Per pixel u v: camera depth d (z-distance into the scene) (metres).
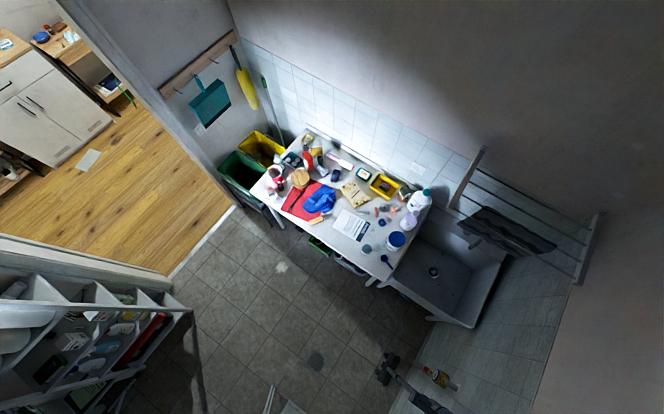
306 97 1.745
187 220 2.682
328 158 1.949
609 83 0.797
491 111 1.083
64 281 1.534
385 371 2.205
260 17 1.412
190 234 2.630
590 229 1.137
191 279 2.475
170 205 2.736
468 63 0.986
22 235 2.582
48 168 2.852
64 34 2.444
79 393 1.959
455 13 0.882
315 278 2.509
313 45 1.354
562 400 0.886
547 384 0.973
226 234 2.640
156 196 2.768
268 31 1.461
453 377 1.575
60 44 2.427
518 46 0.854
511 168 1.251
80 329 1.551
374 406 2.154
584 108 0.886
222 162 2.060
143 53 1.253
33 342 1.212
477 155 1.247
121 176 2.840
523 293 1.423
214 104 1.671
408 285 1.974
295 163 1.906
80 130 2.811
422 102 1.245
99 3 1.034
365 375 2.231
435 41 0.991
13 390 1.634
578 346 0.947
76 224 2.636
